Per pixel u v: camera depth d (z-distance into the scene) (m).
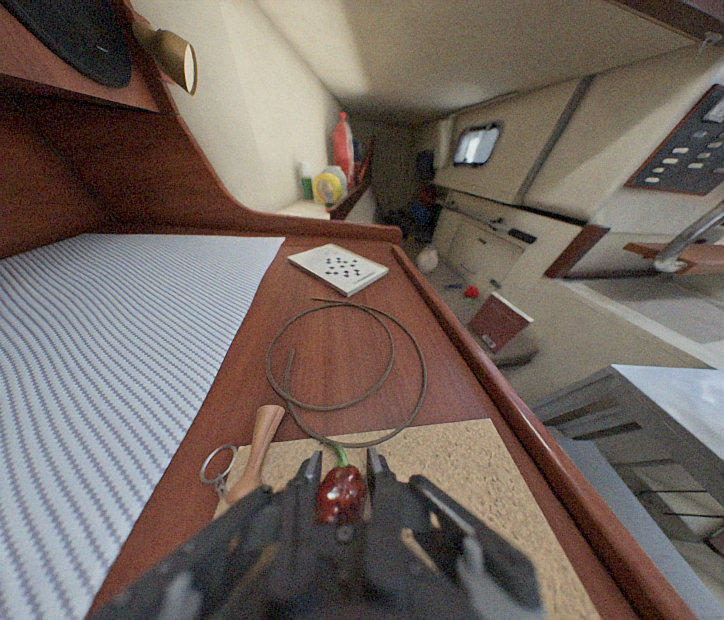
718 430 0.291
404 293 0.353
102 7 0.264
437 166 1.226
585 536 0.131
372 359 0.230
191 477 0.135
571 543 0.128
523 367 0.882
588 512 0.127
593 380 0.405
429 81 0.721
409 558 0.060
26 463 0.131
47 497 0.120
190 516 0.121
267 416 0.150
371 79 0.766
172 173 0.426
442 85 0.742
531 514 0.134
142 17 0.293
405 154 1.742
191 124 0.400
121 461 0.137
